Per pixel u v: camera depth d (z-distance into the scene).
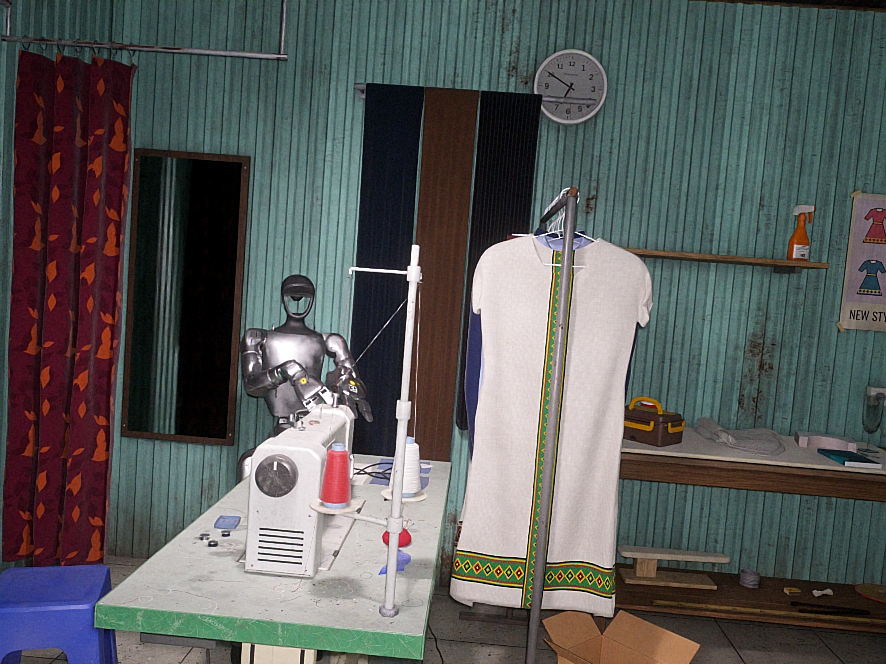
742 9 3.112
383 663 2.652
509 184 3.086
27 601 1.917
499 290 2.092
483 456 2.113
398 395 3.182
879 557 3.239
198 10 3.217
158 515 3.388
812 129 3.141
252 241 3.274
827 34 3.104
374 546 1.649
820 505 3.246
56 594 1.971
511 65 3.171
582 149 3.185
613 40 3.154
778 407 3.226
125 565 3.314
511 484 2.140
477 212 3.094
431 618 3.030
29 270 2.526
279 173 3.256
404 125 3.090
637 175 3.187
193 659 2.580
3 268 2.654
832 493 2.664
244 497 1.923
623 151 3.183
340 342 2.646
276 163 3.246
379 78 3.210
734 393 3.221
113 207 2.554
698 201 3.174
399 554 1.607
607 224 3.197
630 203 3.187
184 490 3.376
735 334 3.213
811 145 3.145
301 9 3.196
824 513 3.248
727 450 2.770
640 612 3.241
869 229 3.145
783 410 3.225
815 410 3.219
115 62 2.494
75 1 2.966
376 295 3.137
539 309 2.082
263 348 2.586
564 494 2.102
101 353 2.573
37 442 2.632
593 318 2.075
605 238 3.202
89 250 2.475
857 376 3.201
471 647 2.816
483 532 2.129
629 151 3.176
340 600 1.367
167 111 3.263
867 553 3.251
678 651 2.438
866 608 2.912
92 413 2.563
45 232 2.580
